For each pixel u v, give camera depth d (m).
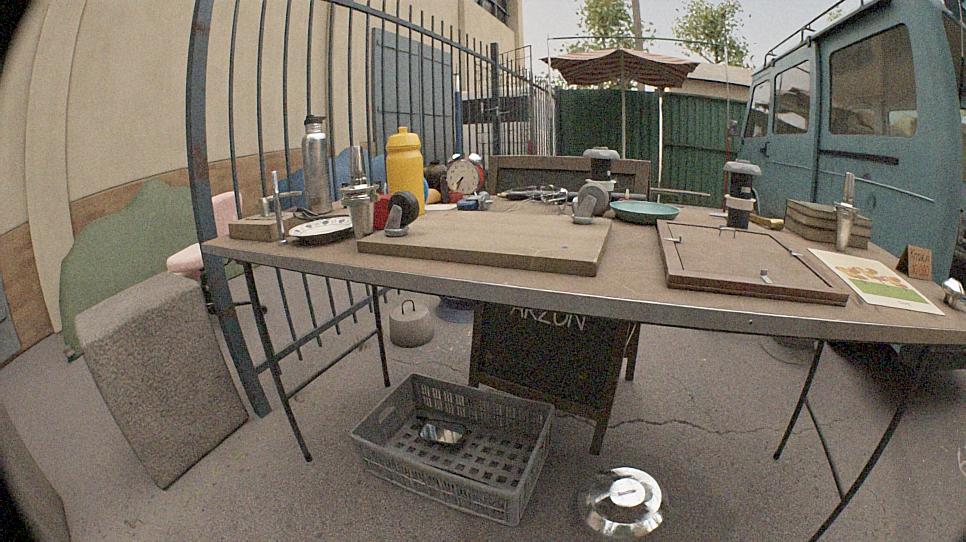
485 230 0.529
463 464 0.966
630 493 0.772
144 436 0.594
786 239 0.546
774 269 0.355
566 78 4.464
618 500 0.757
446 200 0.892
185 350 0.807
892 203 0.782
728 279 0.326
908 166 0.636
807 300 0.290
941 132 0.389
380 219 0.629
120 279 1.535
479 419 1.121
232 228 0.651
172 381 0.743
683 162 4.801
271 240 0.597
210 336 0.911
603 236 0.485
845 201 0.443
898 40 0.695
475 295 0.393
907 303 0.243
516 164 1.069
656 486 0.789
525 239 0.476
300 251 0.526
